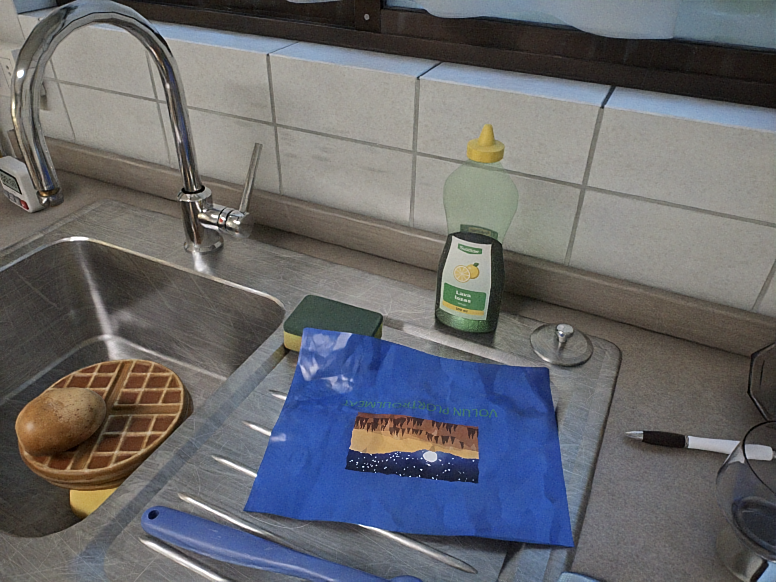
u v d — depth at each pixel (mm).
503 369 632
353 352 609
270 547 436
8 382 809
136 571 452
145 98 868
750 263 619
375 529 481
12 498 685
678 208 622
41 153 555
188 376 851
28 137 542
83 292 873
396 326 692
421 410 575
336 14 790
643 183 623
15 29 908
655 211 633
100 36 841
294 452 537
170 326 846
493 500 503
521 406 588
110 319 900
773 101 596
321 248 824
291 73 737
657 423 575
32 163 555
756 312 644
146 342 891
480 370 632
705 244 628
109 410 672
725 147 572
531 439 553
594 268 699
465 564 458
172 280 795
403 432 554
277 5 820
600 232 672
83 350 892
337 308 661
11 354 804
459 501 500
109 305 886
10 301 787
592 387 610
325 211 808
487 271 624
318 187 815
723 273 636
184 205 762
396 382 609
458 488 510
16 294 793
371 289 743
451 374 622
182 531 459
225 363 831
